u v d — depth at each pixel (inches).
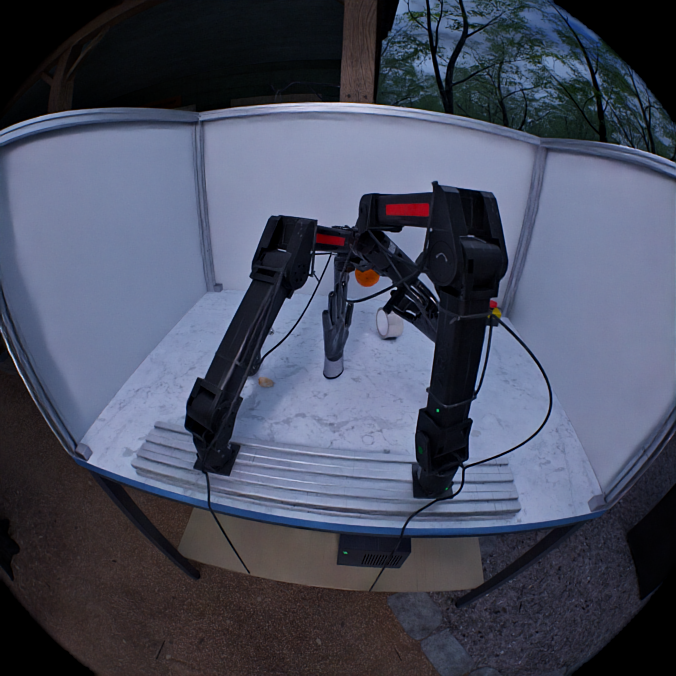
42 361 18.01
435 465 18.32
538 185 33.24
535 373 33.28
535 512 19.00
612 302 21.46
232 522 43.47
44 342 18.15
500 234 13.49
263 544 40.94
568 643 25.37
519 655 27.62
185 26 50.63
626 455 17.44
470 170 34.87
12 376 76.28
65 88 32.99
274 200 40.04
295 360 33.99
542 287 34.55
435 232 13.75
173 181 33.08
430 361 34.70
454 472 18.13
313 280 46.12
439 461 18.47
